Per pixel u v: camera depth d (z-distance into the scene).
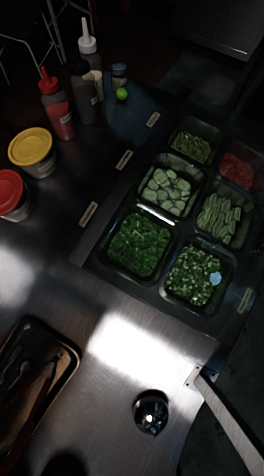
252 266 0.441
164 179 0.535
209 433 1.085
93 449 0.355
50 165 0.458
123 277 0.438
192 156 0.568
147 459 0.351
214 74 1.763
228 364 1.180
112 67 0.477
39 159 0.404
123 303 0.426
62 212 0.470
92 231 0.381
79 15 1.972
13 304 0.424
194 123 0.544
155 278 0.434
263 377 1.154
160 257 0.472
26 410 0.370
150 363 0.397
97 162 0.498
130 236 0.485
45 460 0.352
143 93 0.556
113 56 1.815
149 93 0.556
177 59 1.810
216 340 0.406
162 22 1.948
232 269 0.437
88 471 0.348
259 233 0.459
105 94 0.555
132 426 0.364
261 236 0.457
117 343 0.408
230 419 0.250
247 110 1.654
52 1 2.009
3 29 1.274
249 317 1.249
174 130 0.527
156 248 0.484
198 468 1.052
